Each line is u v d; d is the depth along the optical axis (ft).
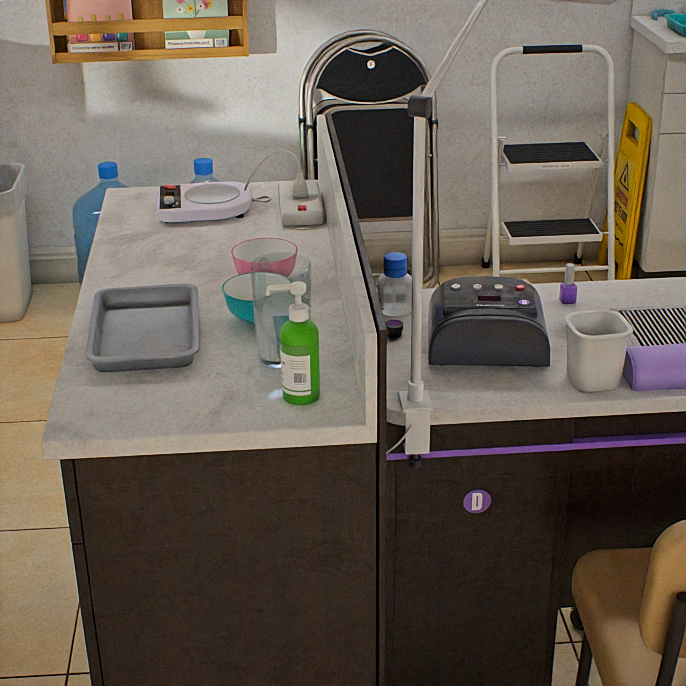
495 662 7.560
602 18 13.477
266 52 13.363
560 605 7.465
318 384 5.774
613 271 13.550
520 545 7.172
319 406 5.755
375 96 13.259
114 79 13.366
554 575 7.291
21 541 9.830
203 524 5.810
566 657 8.526
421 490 6.944
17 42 13.104
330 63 13.152
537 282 14.159
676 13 13.457
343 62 13.155
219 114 13.632
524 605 7.376
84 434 5.559
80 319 6.627
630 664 6.107
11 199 12.749
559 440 6.866
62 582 9.353
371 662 6.270
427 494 6.960
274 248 7.146
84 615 6.003
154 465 5.643
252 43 13.307
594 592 6.626
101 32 12.821
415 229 6.217
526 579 7.288
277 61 13.417
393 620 7.349
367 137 13.335
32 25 13.037
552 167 13.233
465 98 13.767
